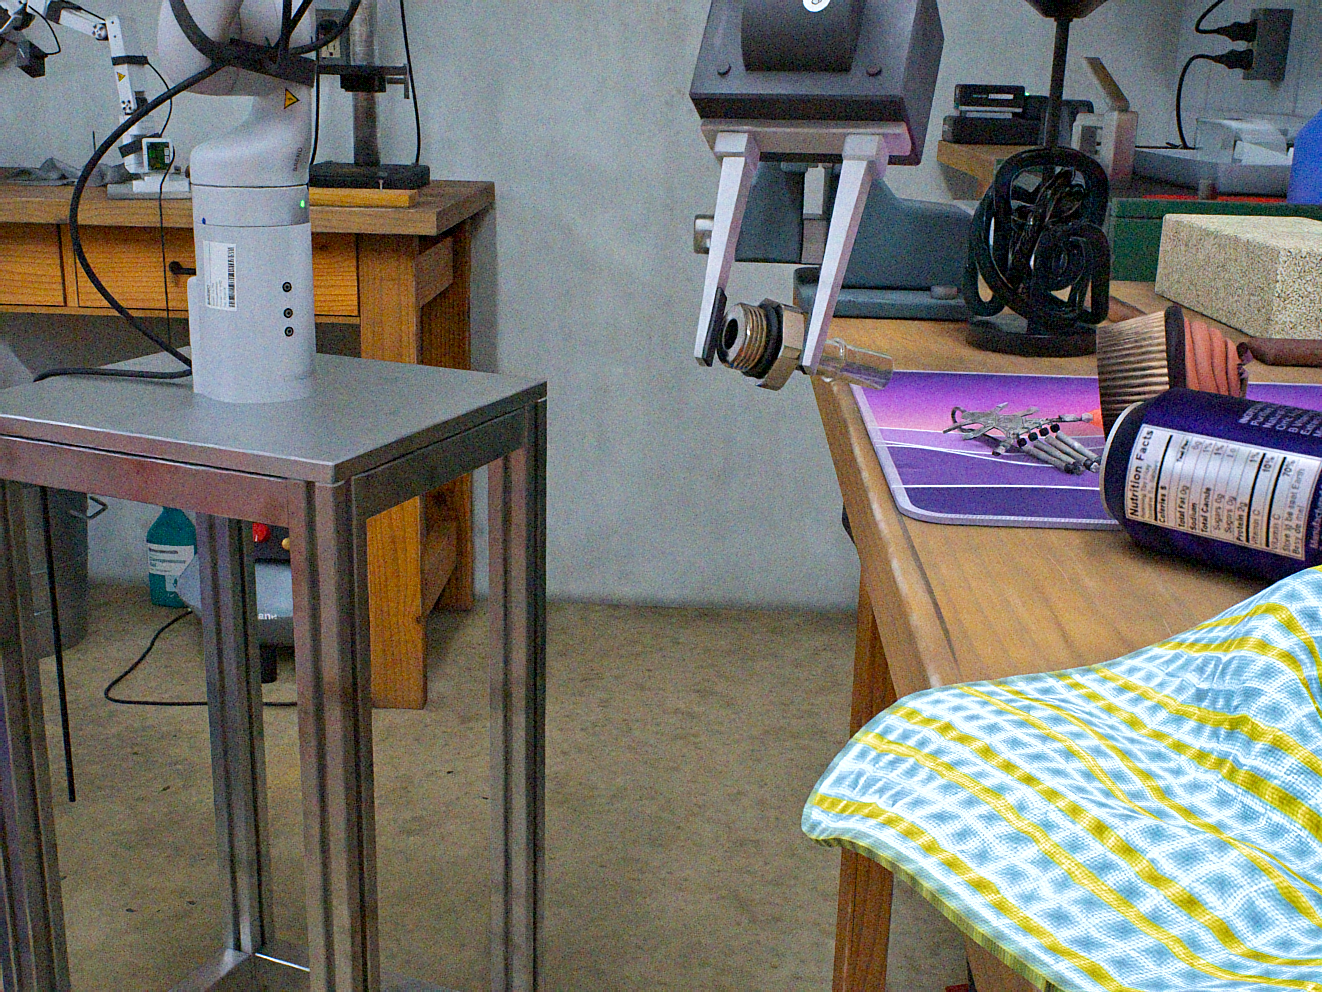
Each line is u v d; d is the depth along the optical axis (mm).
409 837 2103
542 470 1327
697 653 2792
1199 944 288
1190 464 500
